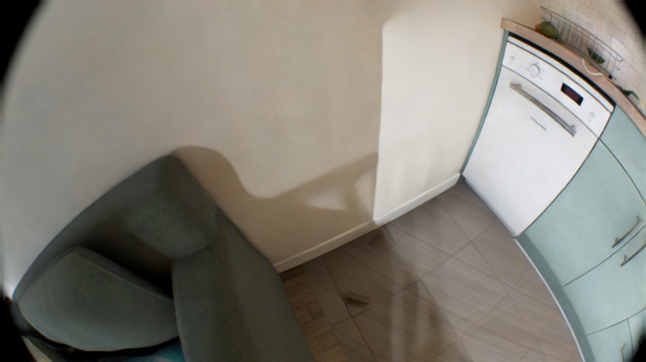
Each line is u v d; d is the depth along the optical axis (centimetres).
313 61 37.1
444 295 76.9
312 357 53.6
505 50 49.7
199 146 38.6
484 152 82.5
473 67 54.5
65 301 10.5
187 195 31.7
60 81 11.8
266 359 27.4
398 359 63.4
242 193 52.7
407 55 43.7
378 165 69.3
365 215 89.9
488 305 69.2
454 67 51.7
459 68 52.7
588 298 34.1
